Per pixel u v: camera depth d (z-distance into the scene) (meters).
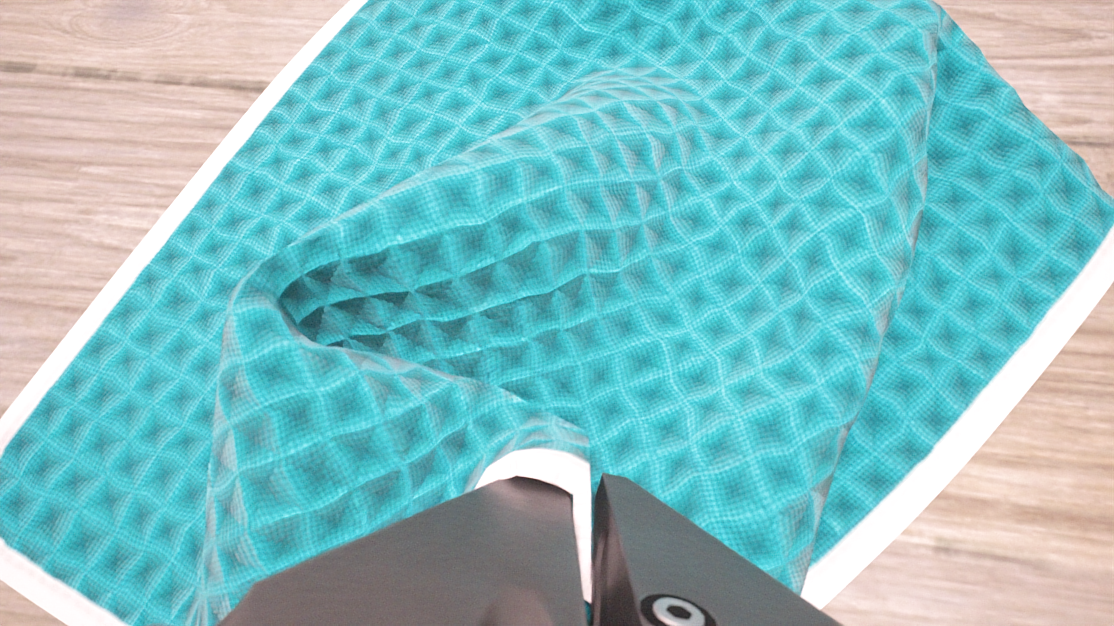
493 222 0.124
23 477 0.146
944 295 0.143
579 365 0.134
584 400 0.133
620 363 0.134
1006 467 0.134
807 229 0.135
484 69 0.172
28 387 0.154
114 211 0.173
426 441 0.116
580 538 0.108
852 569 0.127
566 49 0.171
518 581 0.081
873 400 0.138
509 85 0.170
